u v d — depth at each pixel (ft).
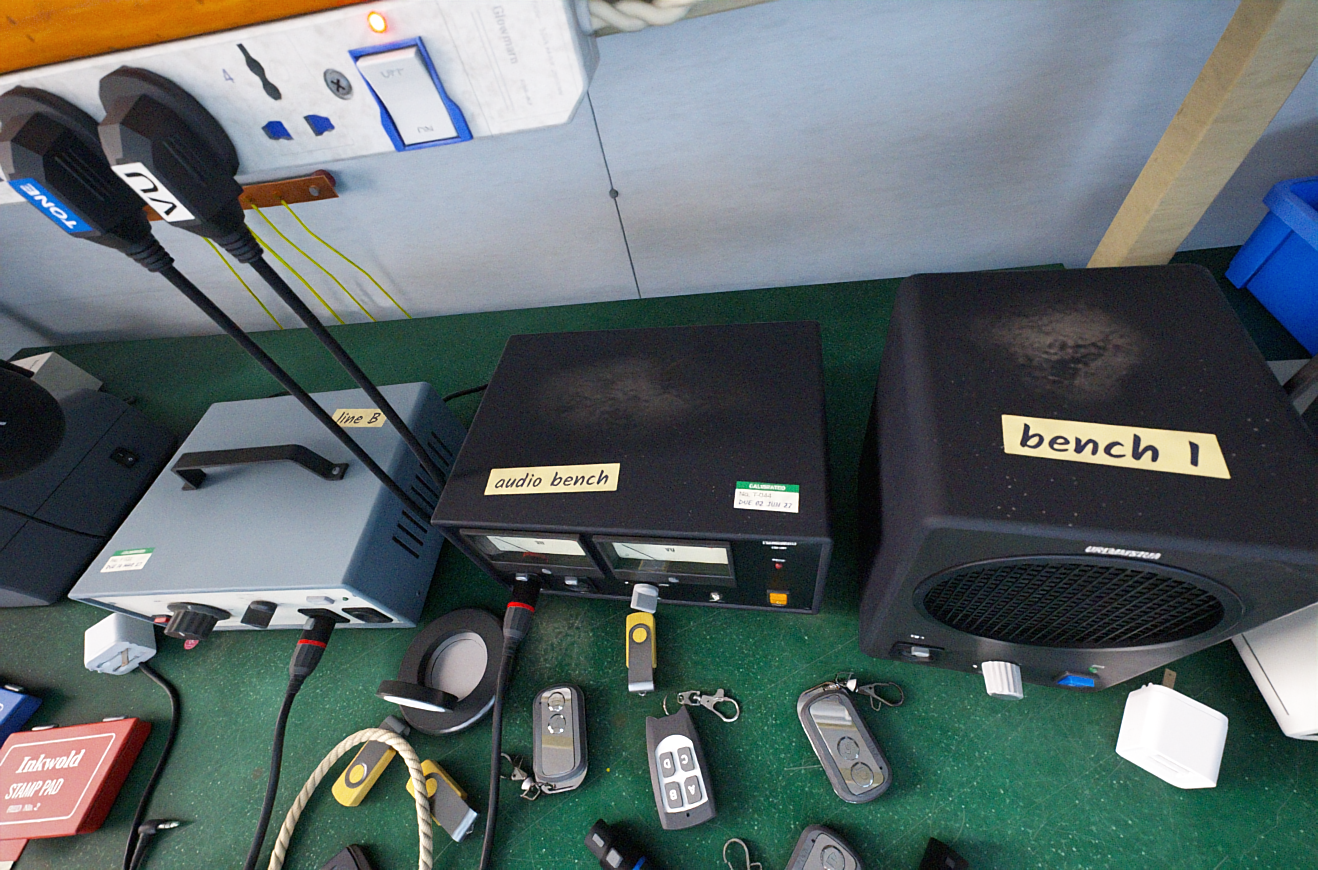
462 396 1.922
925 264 1.986
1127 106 1.523
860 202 1.821
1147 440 0.644
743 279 2.133
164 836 1.223
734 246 2.015
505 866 1.060
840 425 1.534
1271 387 0.658
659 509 0.983
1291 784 0.926
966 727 1.049
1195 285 0.771
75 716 1.449
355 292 2.419
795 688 1.148
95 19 0.547
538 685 1.257
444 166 1.880
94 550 1.749
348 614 1.312
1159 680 1.040
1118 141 1.595
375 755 1.198
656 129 1.700
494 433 1.181
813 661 1.173
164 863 1.190
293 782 1.235
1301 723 0.895
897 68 1.498
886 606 0.887
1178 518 0.586
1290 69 1.119
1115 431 0.659
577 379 1.233
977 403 0.722
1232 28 1.150
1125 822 0.933
